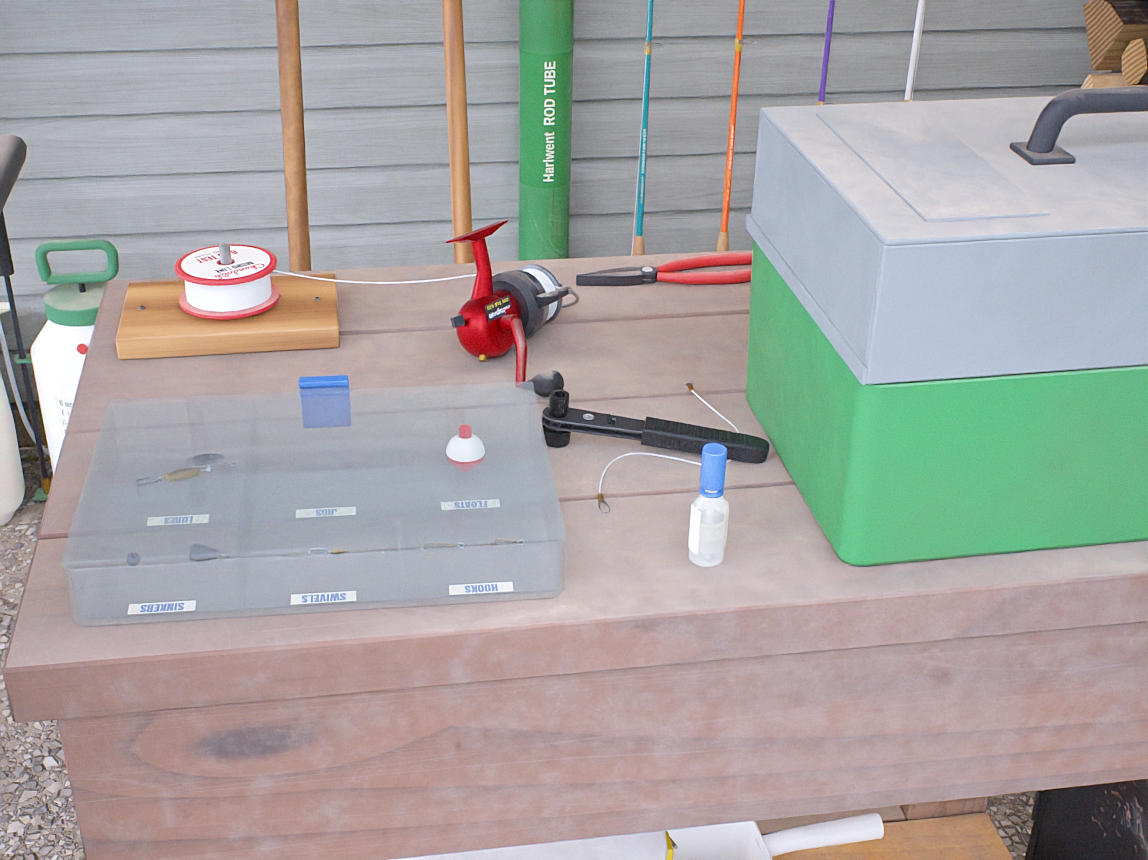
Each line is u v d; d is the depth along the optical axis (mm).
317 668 792
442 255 2533
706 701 862
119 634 787
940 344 777
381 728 832
